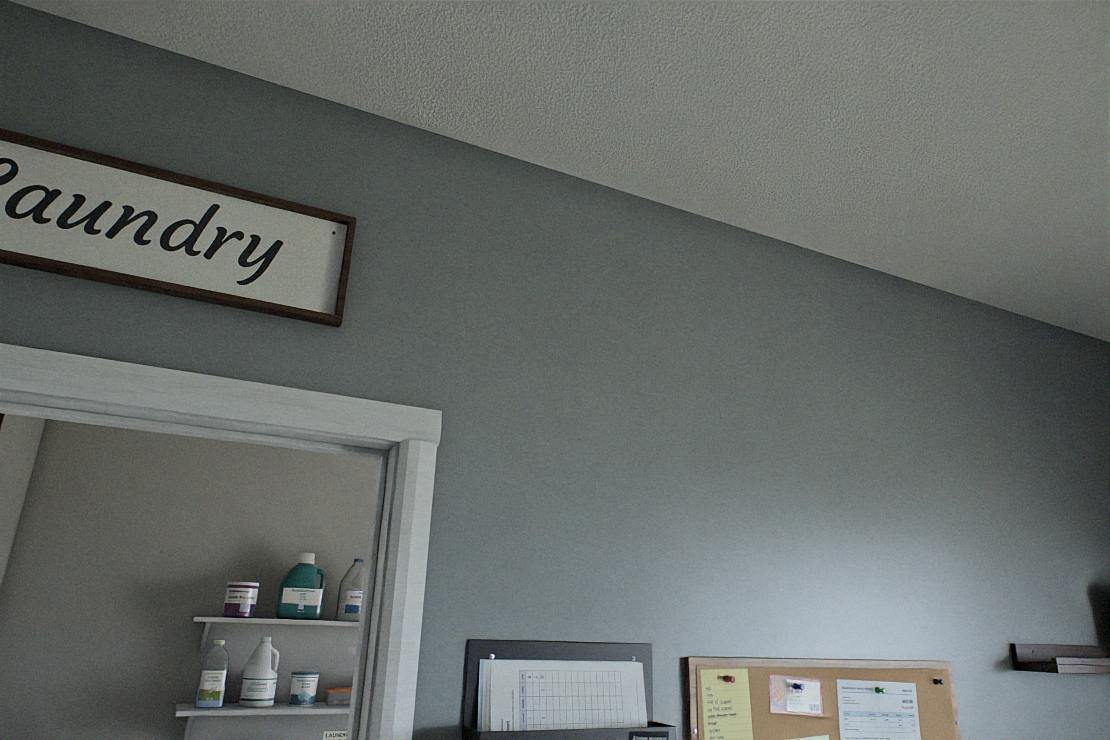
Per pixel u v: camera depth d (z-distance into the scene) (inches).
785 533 59.21
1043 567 72.06
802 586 58.44
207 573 134.59
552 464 51.84
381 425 46.59
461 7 44.11
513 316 53.88
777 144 55.48
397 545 44.98
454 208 54.30
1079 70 47.38
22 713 117.73
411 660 43.53
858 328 70.15
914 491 67.14
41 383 39.21
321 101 52.02
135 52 47.19
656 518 54.32
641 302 59.49
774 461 60.86
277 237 47.31
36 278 41.10
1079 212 62.92
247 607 128.52
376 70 49.37
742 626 54.92
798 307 67.35
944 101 50.50
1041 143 54.41
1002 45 45.60
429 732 43.32
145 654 127.04
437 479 47.89
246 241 46.36
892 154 56.19
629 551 52.55
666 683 50.89
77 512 128.57
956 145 54.94
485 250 54.44
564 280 56.79
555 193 58.82
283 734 132.62
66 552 126.25
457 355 51.03
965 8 43.02
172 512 134.92
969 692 63.06
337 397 46.07
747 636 54.86
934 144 54.91
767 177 59.52
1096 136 53.47
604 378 55.83
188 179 45.34
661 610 52.33
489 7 44.04
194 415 42.61
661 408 57.36
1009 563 70.04
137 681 125.47
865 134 54.06
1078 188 59.62
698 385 59.63
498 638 46.68
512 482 50.13
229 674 131.61
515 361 52.89
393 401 48.09
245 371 44.57
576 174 59.96
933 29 44.58
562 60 47.97
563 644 48.28
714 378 60.58
